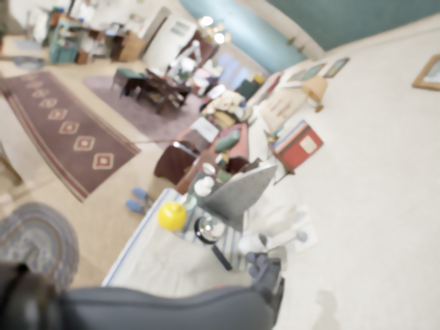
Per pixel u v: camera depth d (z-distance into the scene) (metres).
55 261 0.407
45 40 0.882
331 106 0.705
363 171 0.346
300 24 1.126
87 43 1.632
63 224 0.587
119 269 0.184
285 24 1.218
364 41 0.582
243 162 1.203
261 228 0.384
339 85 0.725
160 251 0.259
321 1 0.558
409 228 0.133
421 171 0.147
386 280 0.120
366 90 0.466
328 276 0.255
